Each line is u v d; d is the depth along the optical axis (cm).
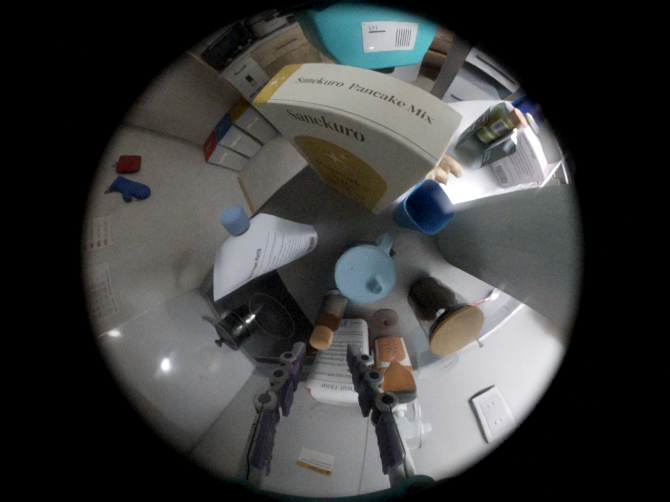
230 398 30.2
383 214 22.6
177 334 28.1
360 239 24.7
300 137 8.4
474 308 10.5
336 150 8.0
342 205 23.9
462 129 12.6
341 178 14.5
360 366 7.9
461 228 13.8
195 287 47.9
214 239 70.8
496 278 8.3
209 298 47.1
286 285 31.8
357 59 10.6
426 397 15.3
